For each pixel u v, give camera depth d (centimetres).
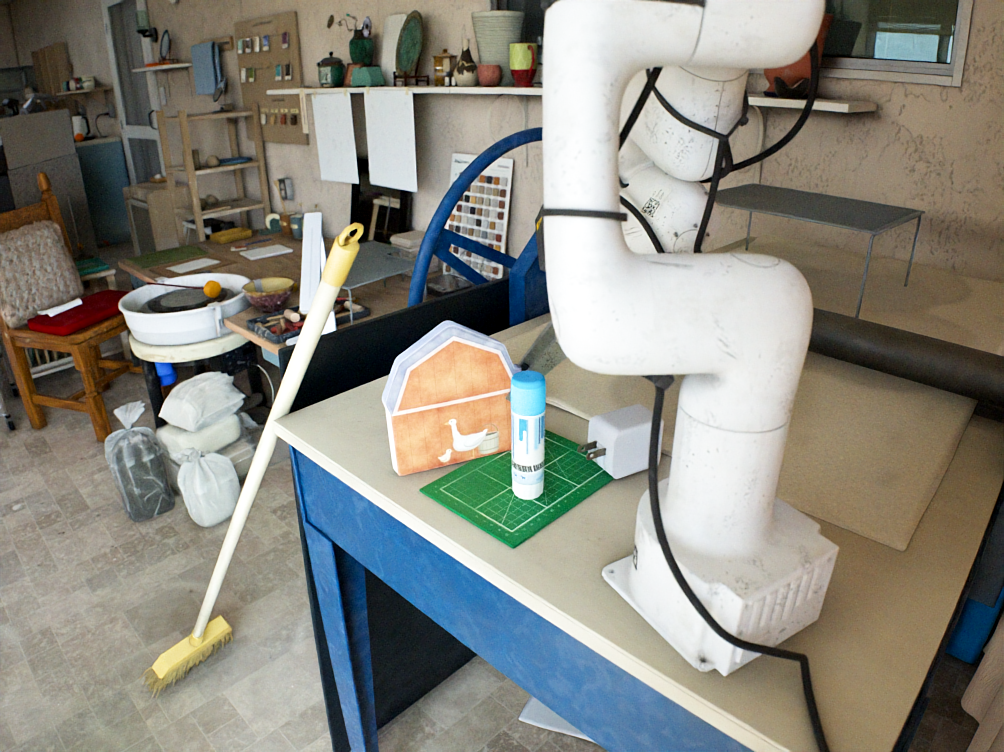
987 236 146.7
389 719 141.2
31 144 375.1
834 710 43.2
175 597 175.9
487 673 154.2
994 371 77.6
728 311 40.5
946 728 133.3
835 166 167.3
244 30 344.8
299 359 75.9
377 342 96.9
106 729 136.5
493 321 114.3
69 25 567.5
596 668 56.1
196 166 346.5
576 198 39.0
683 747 51.5
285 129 345.1
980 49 134.9
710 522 47.5
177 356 237.1
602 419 69.2
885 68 151.4
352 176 278.5
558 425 80.5
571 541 60.9
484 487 68.4
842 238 172.0
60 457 241.2
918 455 72.3
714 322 40.6
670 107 51.1
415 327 101.3
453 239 111.9
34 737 132.8
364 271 238.5
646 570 51.0
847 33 365.7
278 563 189.6
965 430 77.4
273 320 231.7
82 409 248.0
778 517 51.3
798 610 48.4
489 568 58.3
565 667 59.3
